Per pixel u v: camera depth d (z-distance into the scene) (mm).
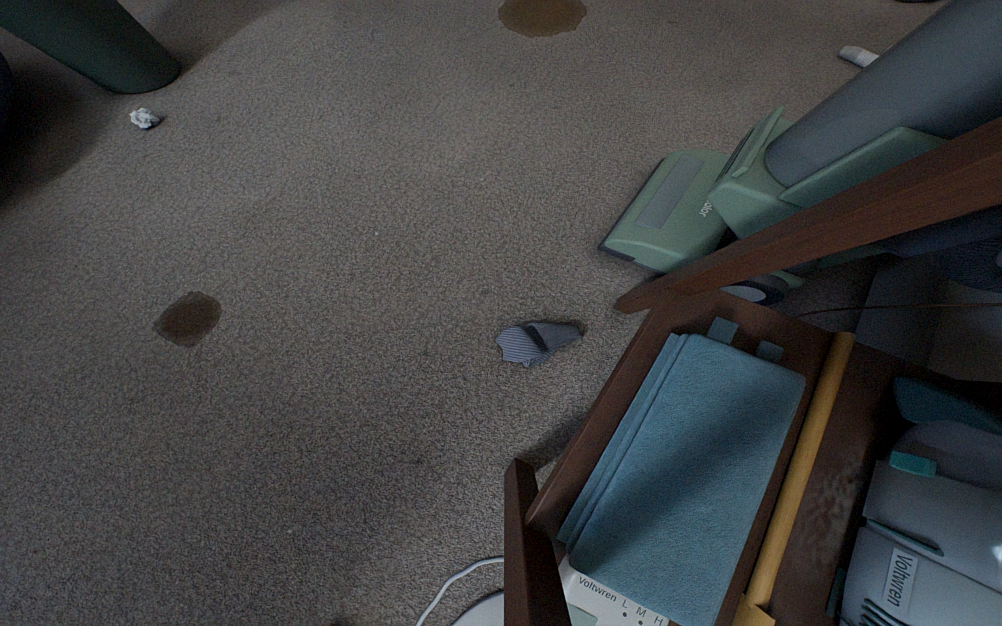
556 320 467
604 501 216
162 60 597
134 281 477
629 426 252
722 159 466
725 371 246
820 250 178
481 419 418
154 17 693
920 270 442
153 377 429
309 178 549
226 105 606
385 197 538
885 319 440
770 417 234
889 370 289
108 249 495
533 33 697
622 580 199
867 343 440
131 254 492
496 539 372
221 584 353
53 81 620
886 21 735
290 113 601
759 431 231
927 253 449
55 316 456
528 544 221
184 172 549
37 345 441
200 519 374
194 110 600
